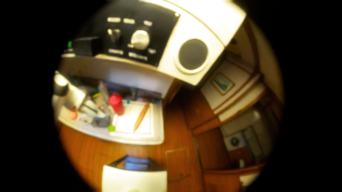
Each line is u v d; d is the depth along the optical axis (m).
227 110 0.958
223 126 2.204
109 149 0.693
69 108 0.071
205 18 0.073
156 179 0.257
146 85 0.580
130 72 0.454
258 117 0.994
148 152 0.977
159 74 0.511
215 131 2.169
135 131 0.419
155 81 0.560
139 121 0.455
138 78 0.510
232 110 0.866
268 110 0.589
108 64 0.355
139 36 0.089
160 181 0.254
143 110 0.534
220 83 1.057
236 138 1.482
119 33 0.078
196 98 1.669
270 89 0.274
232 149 1.472
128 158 0.645
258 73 0.400
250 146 1.090
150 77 0.521
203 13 0.064
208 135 1.874
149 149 1.022
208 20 0.076
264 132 0.685
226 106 0.893
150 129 0.482
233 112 0.842
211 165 1.141
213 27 0.088
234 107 0.840
